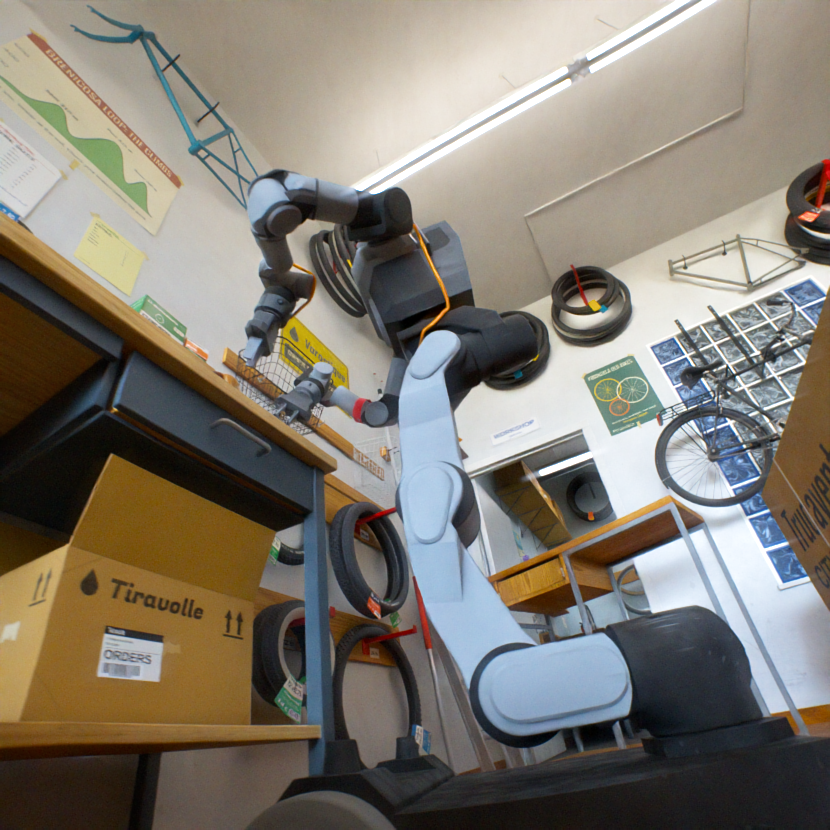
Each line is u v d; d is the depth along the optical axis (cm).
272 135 282.6
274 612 131.8
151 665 64.9
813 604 218.3
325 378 155.6
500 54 257.2
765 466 234.4
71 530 95.0
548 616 260.3
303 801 41.8
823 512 104.4
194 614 75.7
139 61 201.8
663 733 56.4
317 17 233.6
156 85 207.6
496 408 387.4
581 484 668.9
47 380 76.2
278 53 245.4
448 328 112.2
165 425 72.9
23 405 80.3
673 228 368.3
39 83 141.0
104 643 60.2
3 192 115.4
